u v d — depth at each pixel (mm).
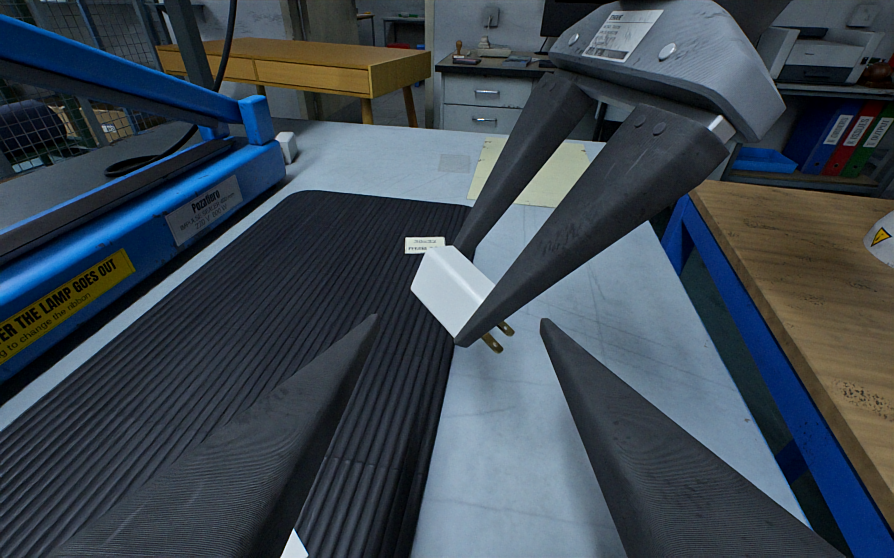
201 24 2480
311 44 2076
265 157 460
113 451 208
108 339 278
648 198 133
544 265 158
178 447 210
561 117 199
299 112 2701
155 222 325
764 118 119
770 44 1739
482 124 1874
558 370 143
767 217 474
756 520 73
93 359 258
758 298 357
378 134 694
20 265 255
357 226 413
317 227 409
